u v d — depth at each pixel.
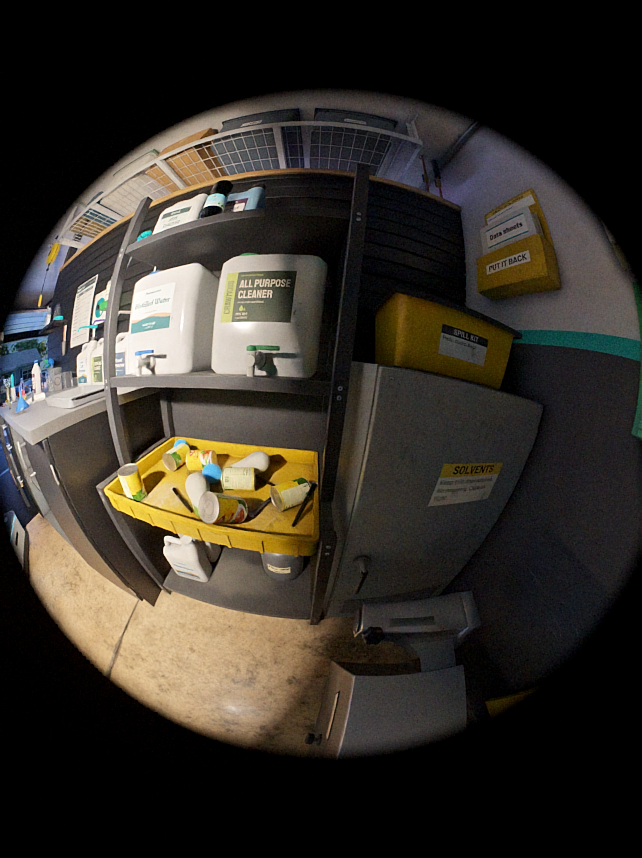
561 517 0.246
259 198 0.341
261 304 0.396
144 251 0.283
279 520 0.506
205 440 0.781
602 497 0.140
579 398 0.237
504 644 0.195
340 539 0.491
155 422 0.688
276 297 0.394
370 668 0.263
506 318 0.466
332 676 0.272
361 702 0.113
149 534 0.577
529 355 0.397
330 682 0.254
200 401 0.742
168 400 0.707
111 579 0.339
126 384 0.380
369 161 0.392
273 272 0.373
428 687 0.122
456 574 0.549
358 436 0.414
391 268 0.623
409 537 0.428
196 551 0.588
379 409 0.320
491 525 0.463
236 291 0.380
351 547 0.422
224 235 0.343
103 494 0.336
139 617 0.330
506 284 0.363
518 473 0.403
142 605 0.397
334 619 0.628
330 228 0.350
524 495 0.392
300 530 0.483
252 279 0.374
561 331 0.264
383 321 0.501
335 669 0.287
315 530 0.424
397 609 0.326
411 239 0.585
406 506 0.391
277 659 0.403
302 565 0.773
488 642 0.254
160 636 0.306
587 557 0.122
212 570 0.686
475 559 0.511
